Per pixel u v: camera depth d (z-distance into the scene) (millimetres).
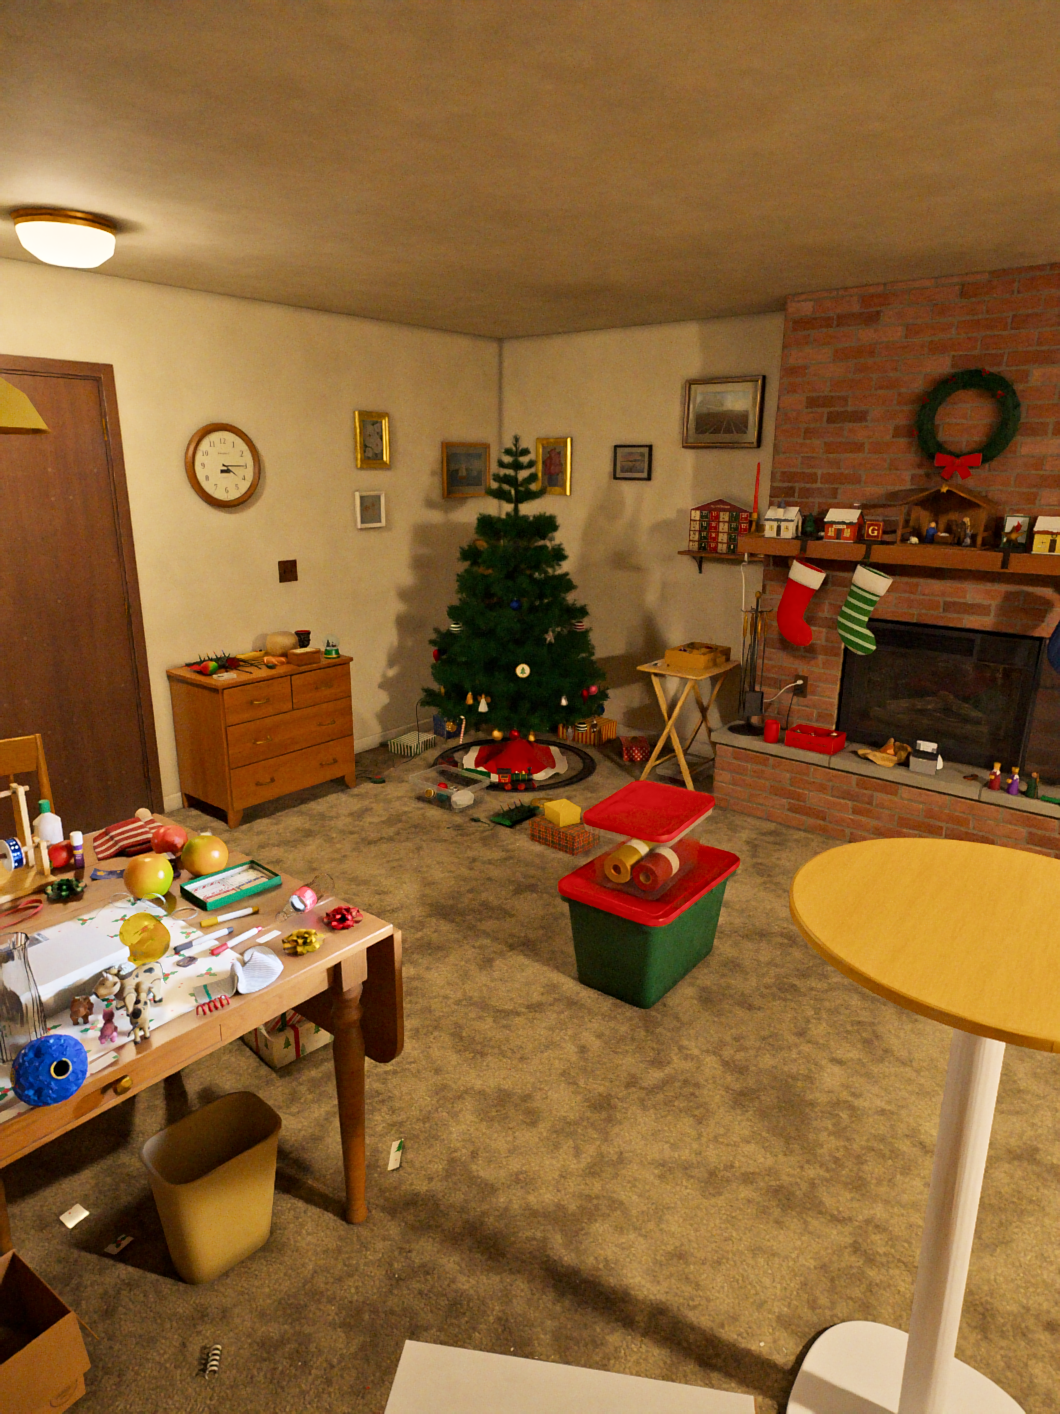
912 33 1605
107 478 3984
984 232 2998
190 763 4412
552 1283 1961
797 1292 1948
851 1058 2696
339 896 3651
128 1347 1823
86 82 1848
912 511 3952
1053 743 3817
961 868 1524
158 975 1640
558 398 5533
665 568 5303
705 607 5189
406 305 4479
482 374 5653
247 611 4650
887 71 1759
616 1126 2413
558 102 1910
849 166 2320
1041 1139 2393
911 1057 2706
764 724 4648
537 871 3881
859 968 1223
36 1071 1346
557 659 4926
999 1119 2461
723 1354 1814
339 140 2152
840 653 4316
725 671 4919
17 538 3747
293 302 4434
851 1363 1782
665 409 5090
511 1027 2823
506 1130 2396
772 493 4361
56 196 2669
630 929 2839
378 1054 2068
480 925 3433
